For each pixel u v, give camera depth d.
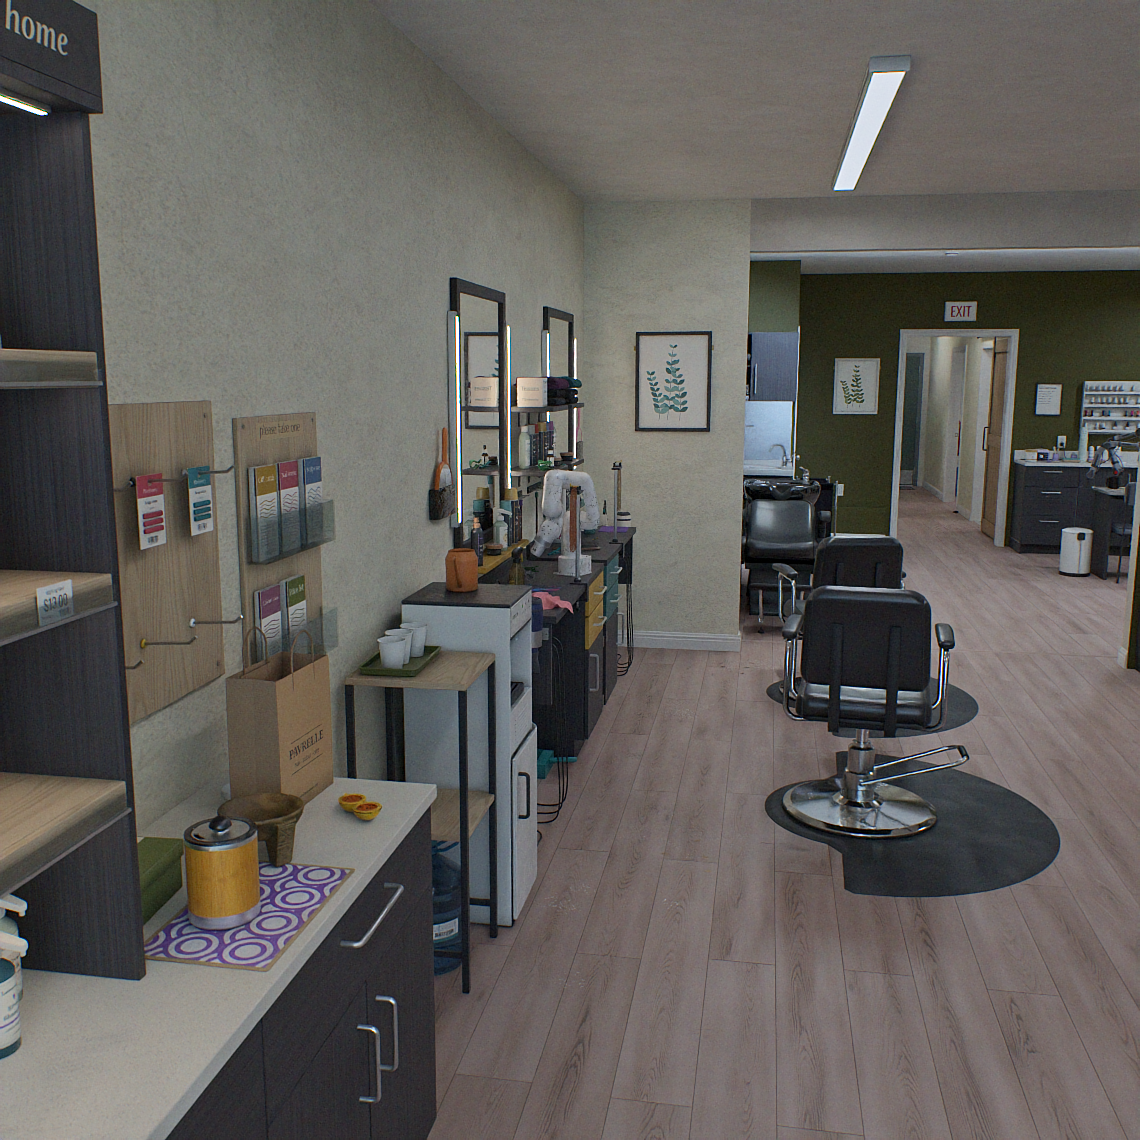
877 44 3.526
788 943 3.414
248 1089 1.536
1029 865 3.944
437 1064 2.809
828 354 11.460
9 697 1.546
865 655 4.005
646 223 6.714
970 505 13.573
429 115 3.710
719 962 3.302
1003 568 10.142
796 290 10.074
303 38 2.712
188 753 2.278
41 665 1.529
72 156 1.399
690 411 6.845
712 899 3.700
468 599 3.394
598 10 3.207
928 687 4.333
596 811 4.445
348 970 1.903
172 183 2.146
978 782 4.751
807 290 11.392
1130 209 6.243
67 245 1.420
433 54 3.651
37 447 1.475
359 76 3.081
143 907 1.743
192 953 1.658
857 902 3.682
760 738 5.350
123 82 1.975
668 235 6.704
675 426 6.876
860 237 6.516
